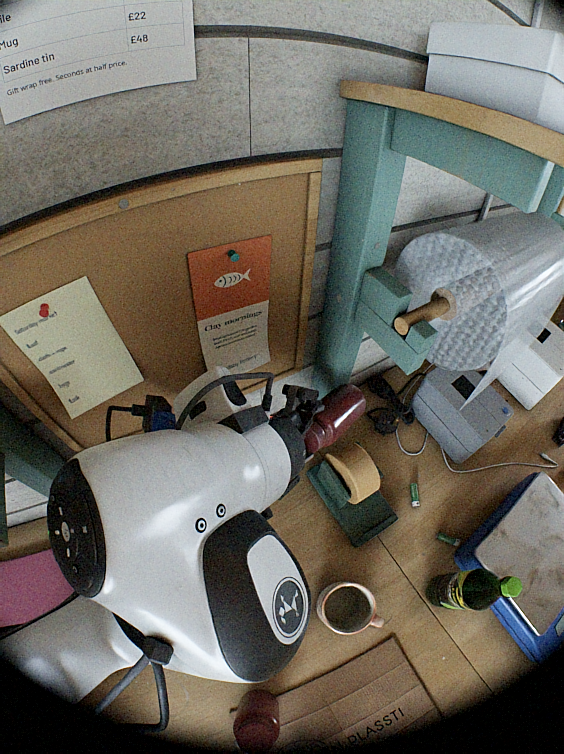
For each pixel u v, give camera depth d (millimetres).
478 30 141
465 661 287
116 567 97
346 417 425
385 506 503
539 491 427
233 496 171
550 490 424
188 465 157
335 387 515
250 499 188
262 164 257
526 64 127
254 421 239
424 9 208
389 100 202
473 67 165
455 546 447
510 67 140
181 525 130
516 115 155
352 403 445
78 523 104
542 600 285
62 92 149
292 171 273
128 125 193
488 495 511
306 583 154
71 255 225
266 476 208
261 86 219
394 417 640
